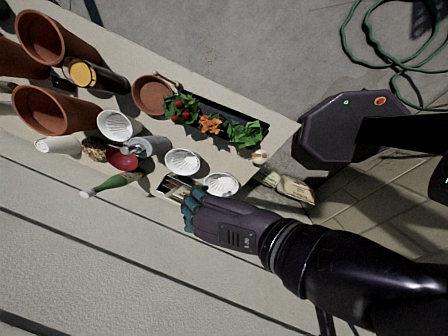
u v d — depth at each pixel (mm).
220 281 442
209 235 162
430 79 873
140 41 1020
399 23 793
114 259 375
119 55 393
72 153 551
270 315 420
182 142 479
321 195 1192
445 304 59
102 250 387
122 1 938
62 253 344
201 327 334
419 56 837
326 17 826
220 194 468
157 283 370
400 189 740
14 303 261
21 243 330
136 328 294
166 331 307
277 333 384
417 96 917
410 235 598
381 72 893
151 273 382
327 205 1068
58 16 375
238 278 473
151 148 393
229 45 952
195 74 385
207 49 980
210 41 958
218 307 380
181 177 509
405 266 71
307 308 482
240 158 472
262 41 917
